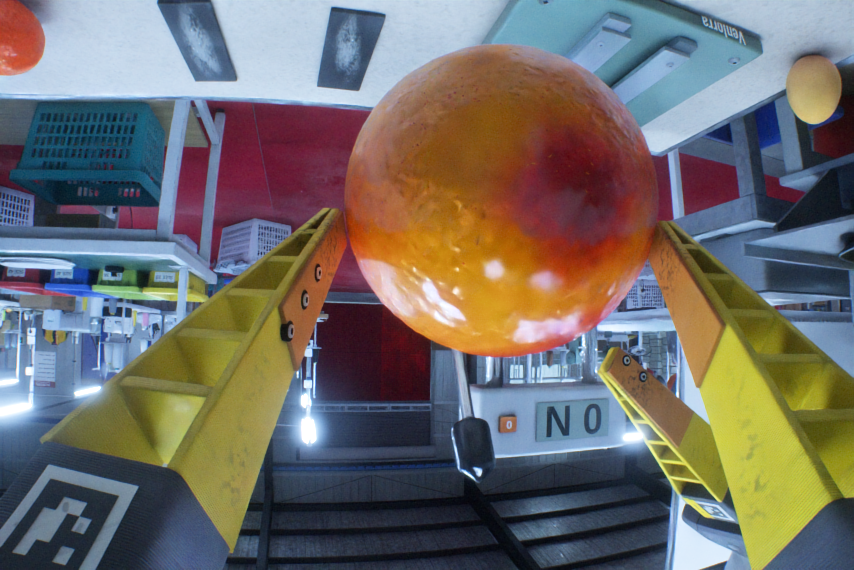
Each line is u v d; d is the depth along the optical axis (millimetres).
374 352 12932
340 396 12600
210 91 434
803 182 742
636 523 11625
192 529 55
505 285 92
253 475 74
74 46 330
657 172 2753
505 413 418
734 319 78
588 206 88
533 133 86
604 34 308
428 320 105
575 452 14250
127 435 69
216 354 78
